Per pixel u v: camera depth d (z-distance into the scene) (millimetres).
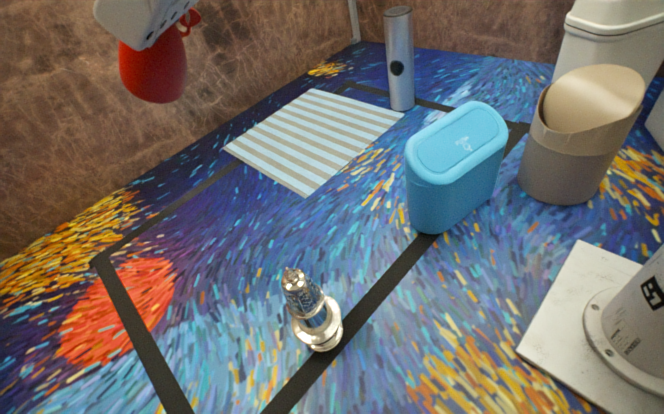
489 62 896
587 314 385
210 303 531
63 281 640
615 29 465
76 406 457
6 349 552
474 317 428
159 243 659
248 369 443
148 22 224
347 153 738
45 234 762
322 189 671
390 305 464
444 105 793
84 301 592
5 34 591
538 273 452
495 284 454
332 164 721
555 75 588
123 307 563
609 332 357
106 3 216
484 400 363
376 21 1113
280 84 1061
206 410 417
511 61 874
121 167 821
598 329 372
